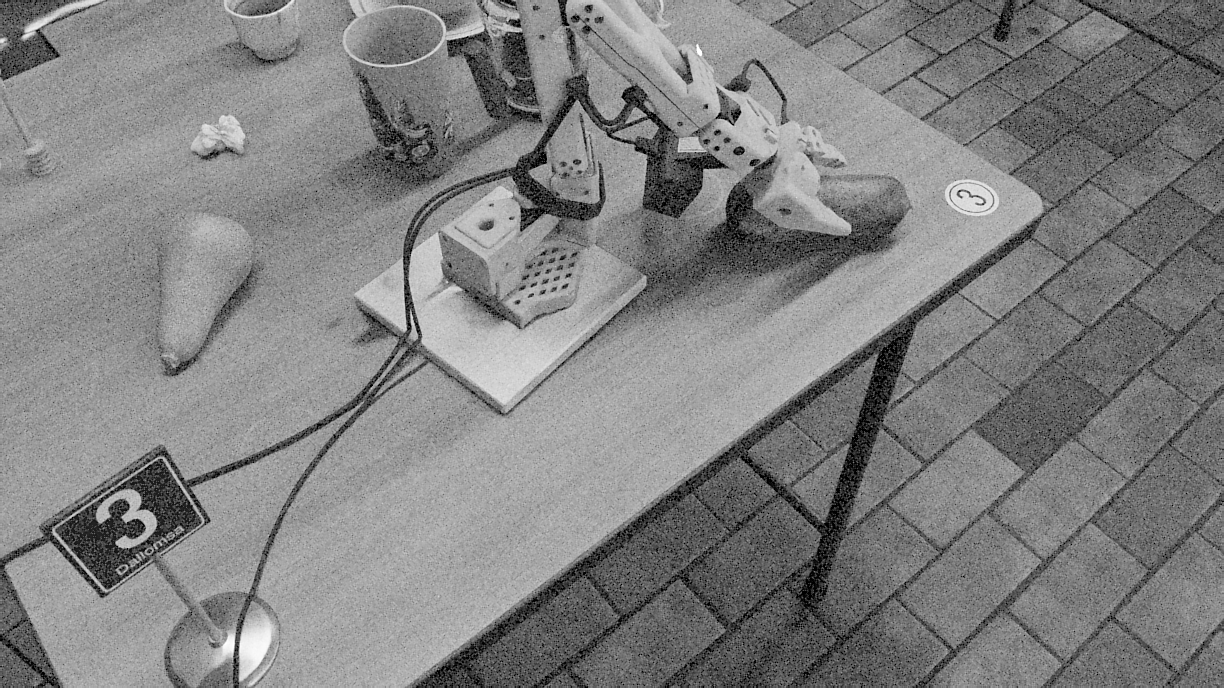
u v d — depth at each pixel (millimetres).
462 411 739
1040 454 1580
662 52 685
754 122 730
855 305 796
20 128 873
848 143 915
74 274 831
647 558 1482
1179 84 2139
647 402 741
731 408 737
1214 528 1497
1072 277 1805
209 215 779
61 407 748
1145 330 1731
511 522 682
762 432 739
